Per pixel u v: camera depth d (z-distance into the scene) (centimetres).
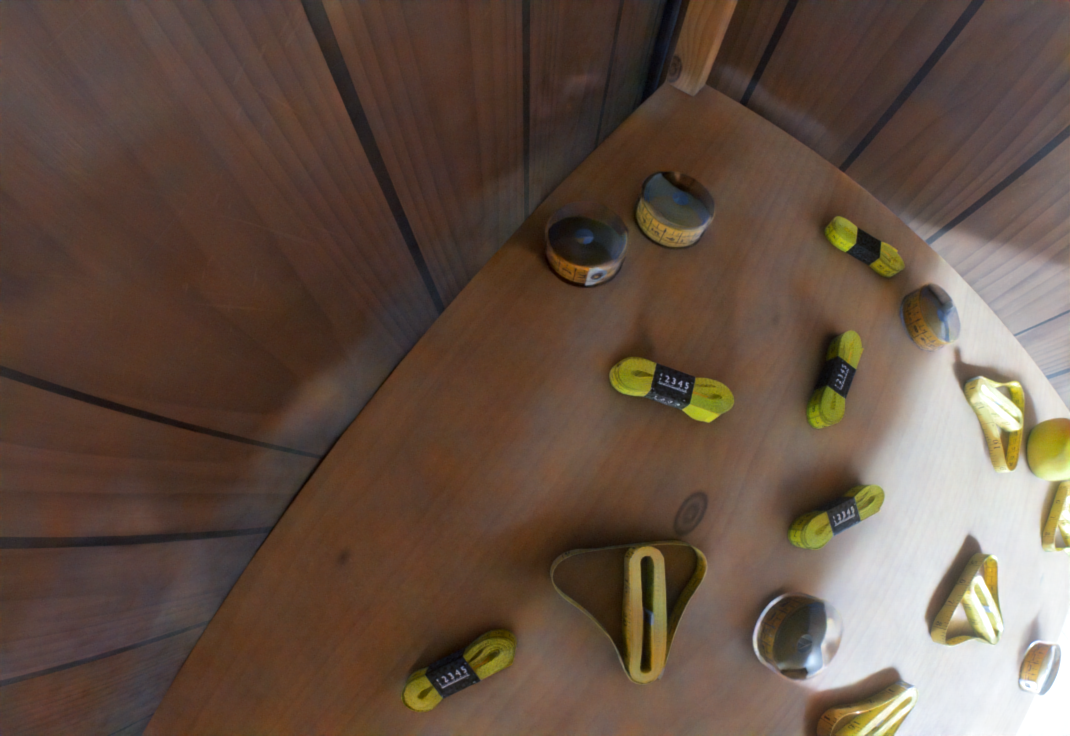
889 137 35.1
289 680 27.1
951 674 25.7
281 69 14.5
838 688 26.5
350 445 31.9
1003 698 23.9
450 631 28.6
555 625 28.7
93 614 20.1
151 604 26.8
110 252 12.7
